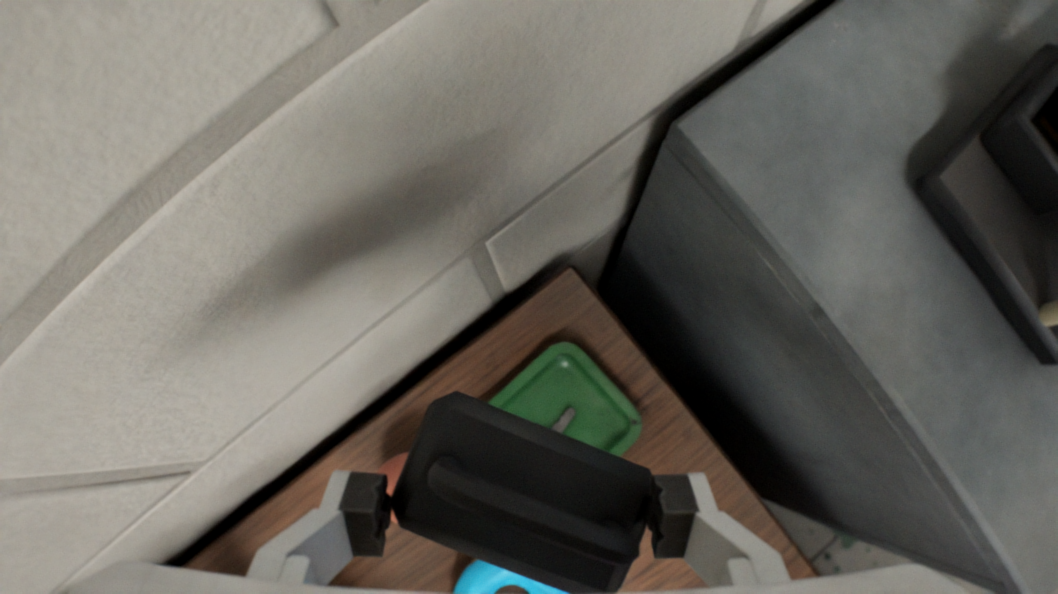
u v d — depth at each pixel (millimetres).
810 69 361
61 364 167
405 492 163
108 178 126
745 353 512
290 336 287
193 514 436
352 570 481
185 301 195
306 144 174
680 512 148
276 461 479
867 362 328
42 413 179
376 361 434
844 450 442
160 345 205
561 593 437
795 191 347
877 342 327
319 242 231
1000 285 308
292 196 192
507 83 226
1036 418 311
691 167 371
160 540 431
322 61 151
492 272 452
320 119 169
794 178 348
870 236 339
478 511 134
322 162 188
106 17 94
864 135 351
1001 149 301
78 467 230
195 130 136
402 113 196
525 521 134
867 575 115
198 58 119
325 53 149
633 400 496
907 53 361
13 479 197
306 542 136
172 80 118
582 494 165
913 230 338
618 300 837
